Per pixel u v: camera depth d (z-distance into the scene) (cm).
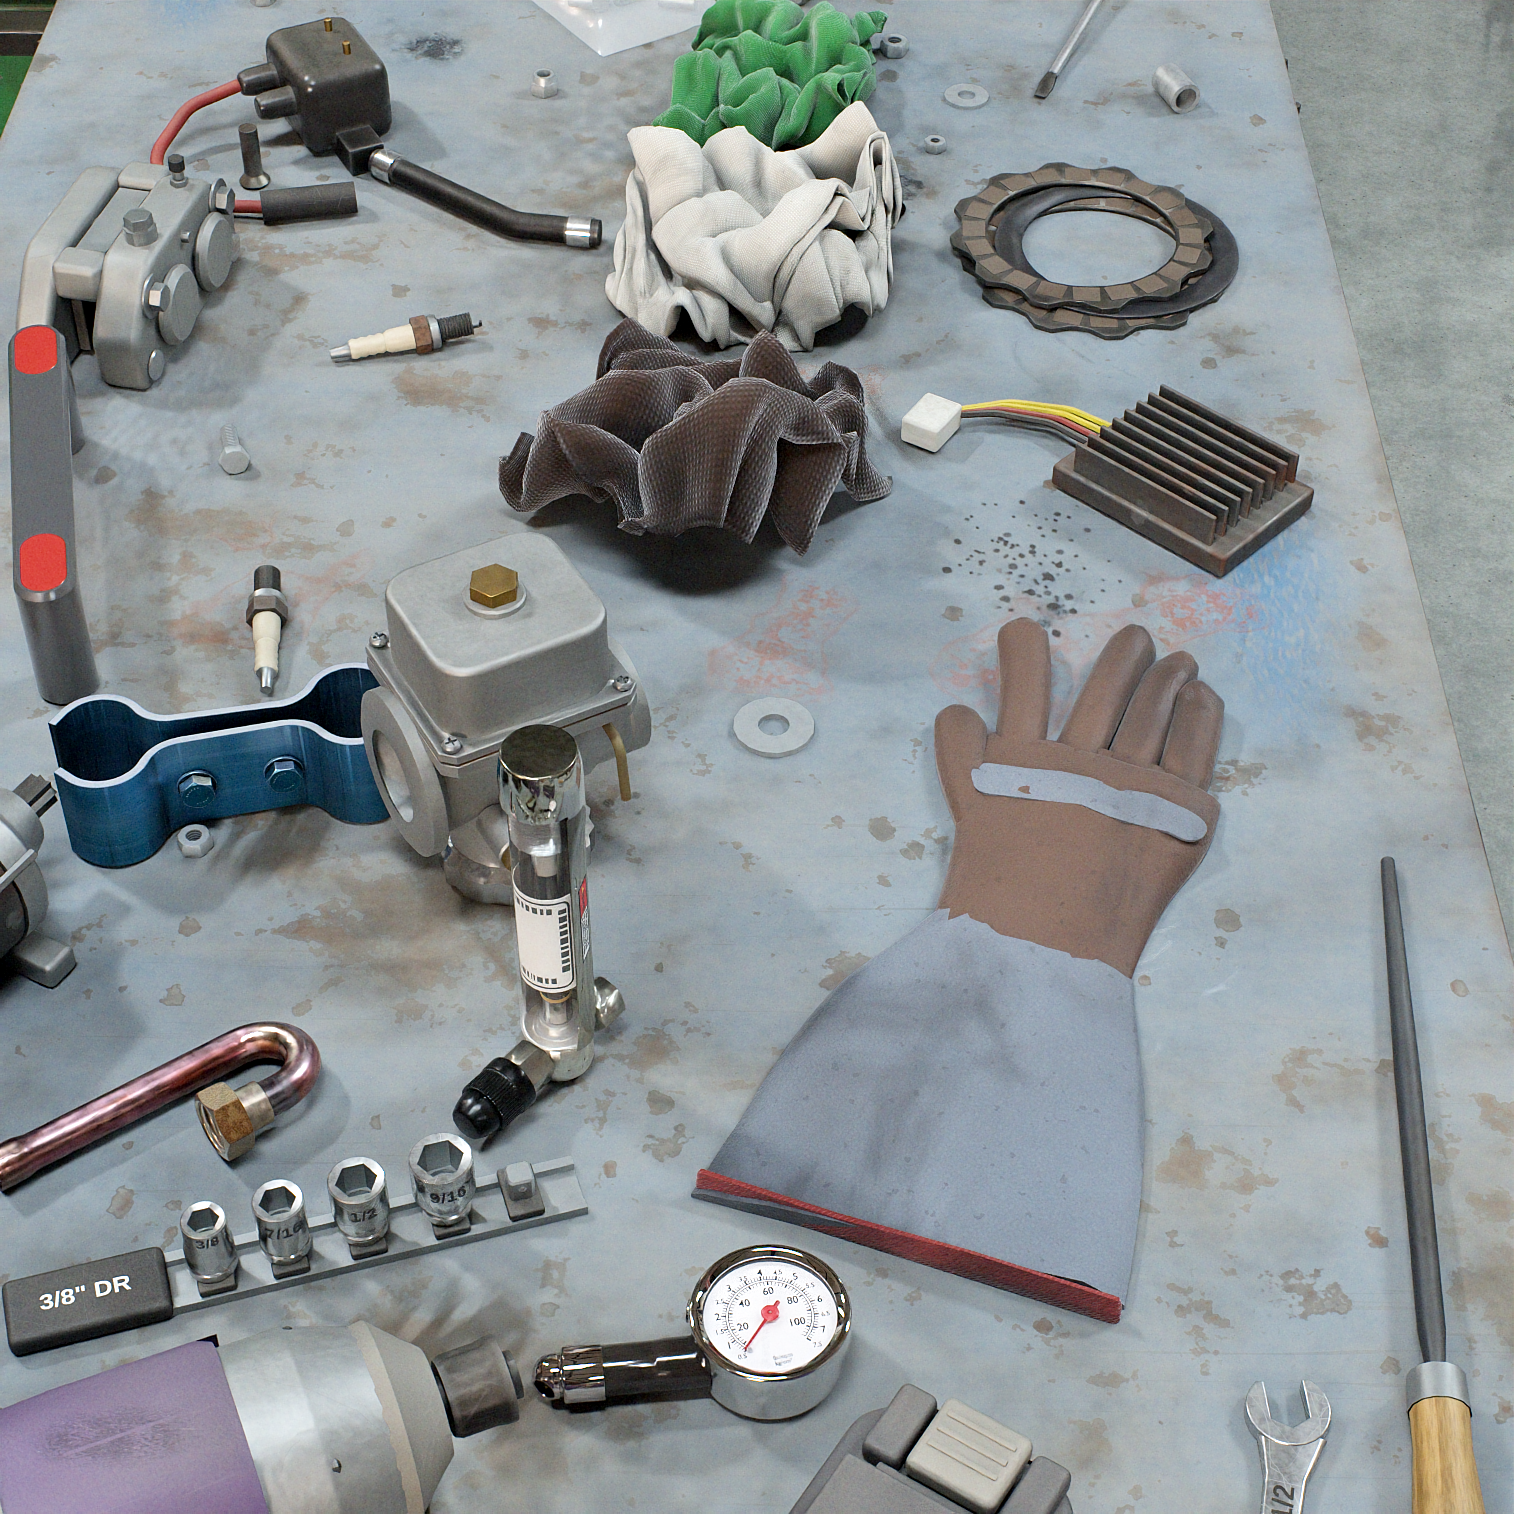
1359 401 132.3
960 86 153.3
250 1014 103.0
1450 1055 102.2
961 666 117.9
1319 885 108.6
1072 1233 94.9
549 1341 92.6
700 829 110.5
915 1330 93.0
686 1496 88.3
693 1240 95.7
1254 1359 92.3
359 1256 94.2
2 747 113.6
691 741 114.3
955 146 149.0
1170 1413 90.8
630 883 108.2
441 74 154.0
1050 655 116.6
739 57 150.9
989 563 123.0
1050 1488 81.0
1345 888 108.4
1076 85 153.9
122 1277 93.2
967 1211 95.1
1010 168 147.4
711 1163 97.9
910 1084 99.4
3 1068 101.0
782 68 150.9
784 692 116.5
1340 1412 90.9
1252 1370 92.0
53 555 113.0
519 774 89.1
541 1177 97.5
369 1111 99.7
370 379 132.7
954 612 120.5
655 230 135.5
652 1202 96.9
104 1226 95.8
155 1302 92.5
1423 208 308.3
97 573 121.8
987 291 138.3
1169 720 114.1
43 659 113.6
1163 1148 98.9
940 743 113.2
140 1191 97.0
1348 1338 93.0
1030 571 122.6
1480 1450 89.9
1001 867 107.6
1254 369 134.1
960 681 117.2
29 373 122.3
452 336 134.1
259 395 131.7
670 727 114.9
